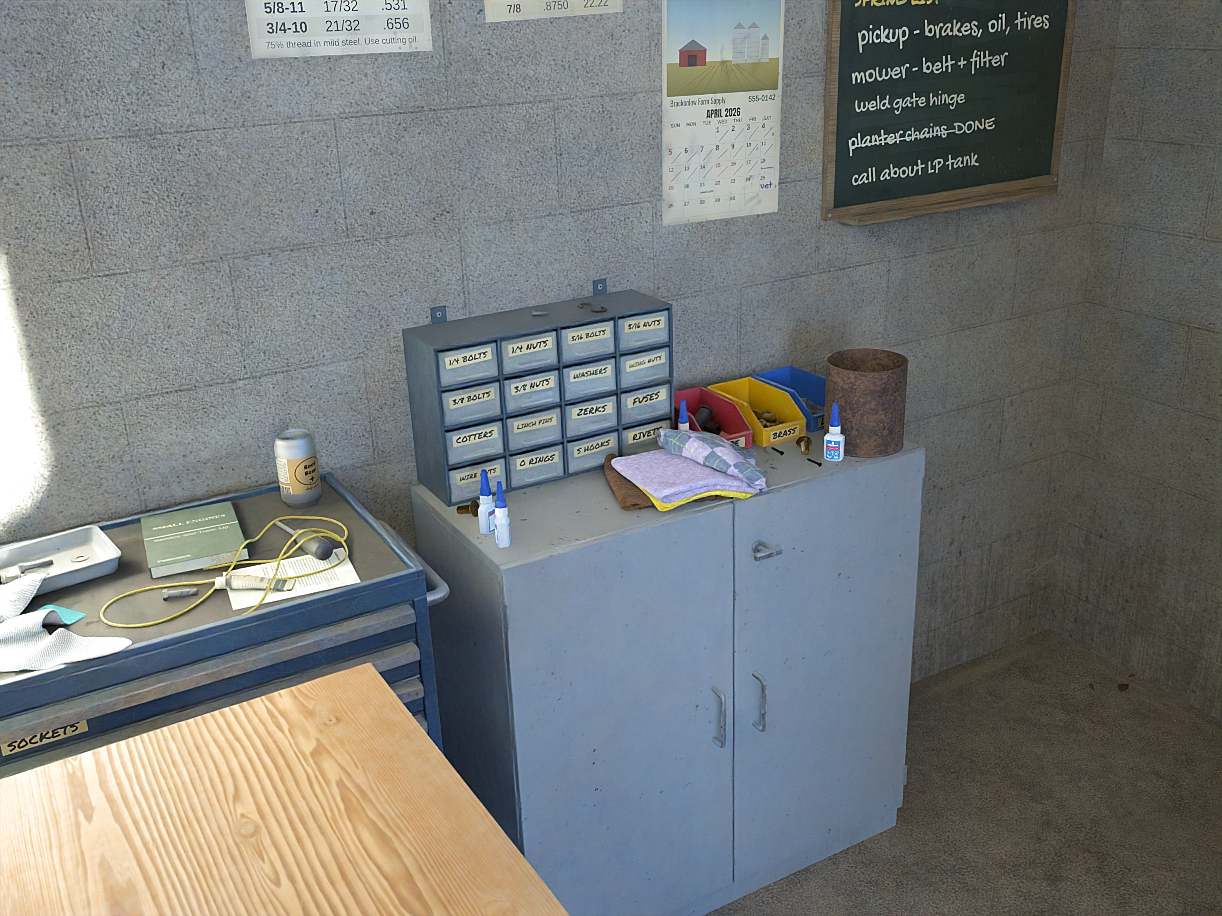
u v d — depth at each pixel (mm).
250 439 2031
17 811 1215
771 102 2348
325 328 2037
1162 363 2855
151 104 1796
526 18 2044
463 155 2065
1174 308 2795
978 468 3000
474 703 2132
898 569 2332
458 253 2117
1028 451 3077
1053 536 3241
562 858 2120
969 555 3088
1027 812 2635
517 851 1126
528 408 2114
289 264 1973
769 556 2091
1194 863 2470
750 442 2295
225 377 1978
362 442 2135
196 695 1600
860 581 2288
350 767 1259
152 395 1928
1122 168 2836
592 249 2250
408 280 2085
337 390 2082
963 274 2761
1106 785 2713
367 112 1962
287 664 1654
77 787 1247
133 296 1866
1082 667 3170
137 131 1799
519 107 2089
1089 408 3069
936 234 2680
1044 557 3250
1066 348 3026
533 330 2067
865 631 2340
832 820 2469
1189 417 2823
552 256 2212
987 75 2597
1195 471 2840
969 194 2669
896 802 2560
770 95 2342
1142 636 3081
